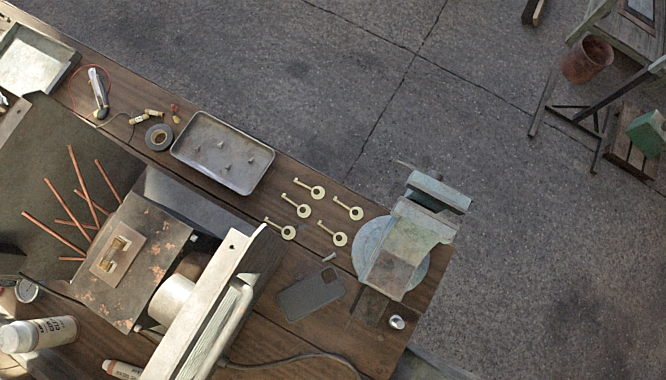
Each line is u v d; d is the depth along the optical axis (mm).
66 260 721
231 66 1966
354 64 1999
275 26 2044
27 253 601
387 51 2030
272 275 824
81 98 920
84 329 773
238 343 784
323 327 800
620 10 1936
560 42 2110
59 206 631
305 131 1884
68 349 759
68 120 557
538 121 1923
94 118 907
